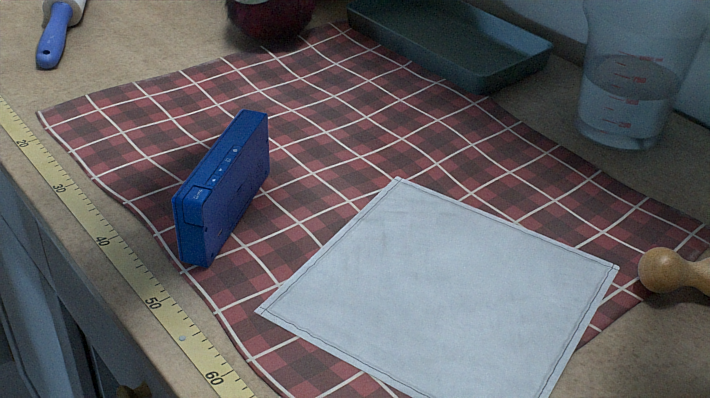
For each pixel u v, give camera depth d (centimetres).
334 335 63.6
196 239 67.3
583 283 69.5
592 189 81.1
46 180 79.0
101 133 86.3
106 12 111.2
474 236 74.2
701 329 65.9
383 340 63.4
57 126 87.0
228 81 96.5
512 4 110.5
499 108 93.3
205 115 90.0
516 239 74.1
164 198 77.4
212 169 68.6
